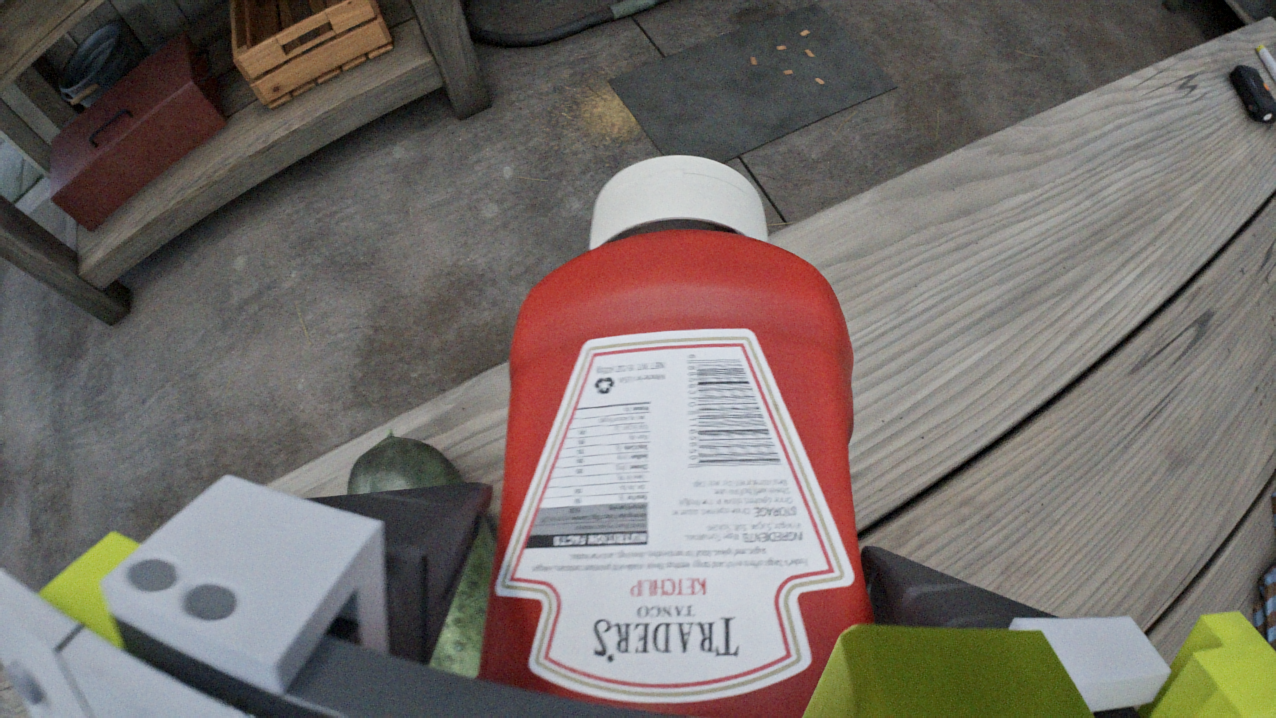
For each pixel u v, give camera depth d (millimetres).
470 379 306
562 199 1285
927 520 282
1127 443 290
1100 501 281
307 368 1182
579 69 1389
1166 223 332
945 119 1354
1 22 500
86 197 983
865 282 317
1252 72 362
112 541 66
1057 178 339
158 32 1222
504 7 1460
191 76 978
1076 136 350
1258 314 313
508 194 1290
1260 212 341
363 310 1217
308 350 1193
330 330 1205
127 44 1044
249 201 1303
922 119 1351
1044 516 280
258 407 1157
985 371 303
